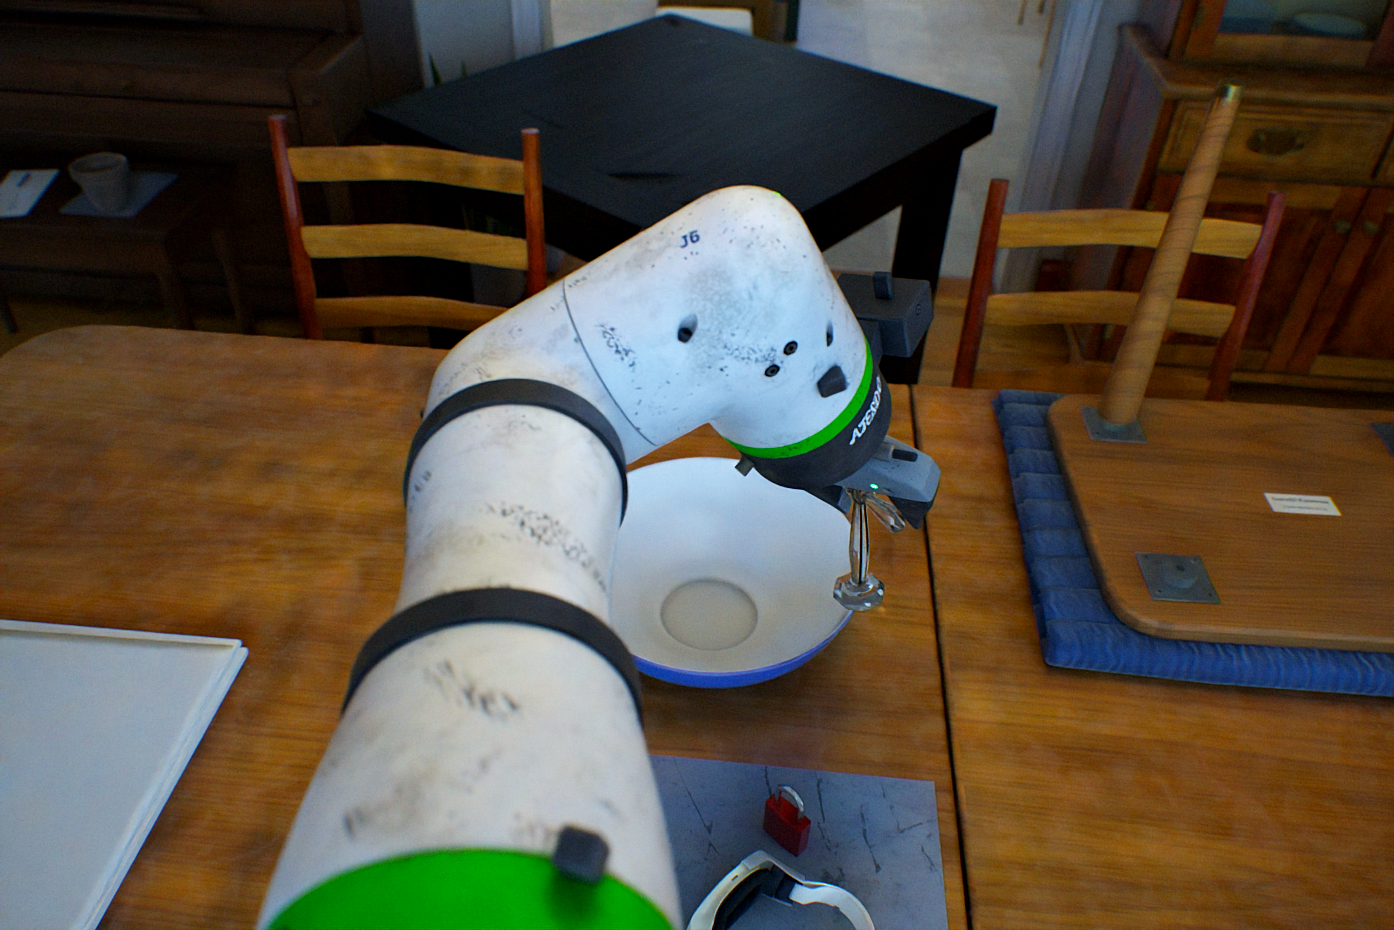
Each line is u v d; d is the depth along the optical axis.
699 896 0.817
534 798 0.285
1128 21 2.534
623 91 2.140
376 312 1.703
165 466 1.204
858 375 0.577
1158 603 0.996
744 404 0.542
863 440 0.614
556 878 0.267
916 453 0.660
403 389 1.334
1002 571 1.104
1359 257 2.371
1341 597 1.008
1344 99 2.143
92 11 2.335
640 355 0.507
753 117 2.046
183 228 2.323
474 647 0.340
